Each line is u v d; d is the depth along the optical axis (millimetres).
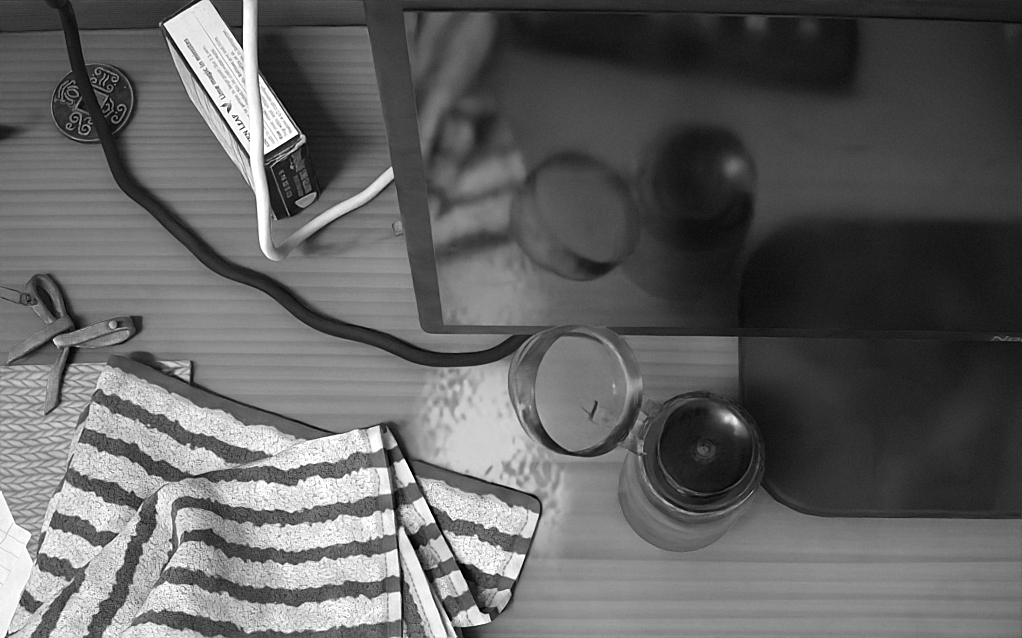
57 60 813
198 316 795
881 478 770
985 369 777
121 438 761
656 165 533
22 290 797
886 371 777
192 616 717
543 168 537
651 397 789
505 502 776
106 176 805
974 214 573
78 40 733
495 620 774
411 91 478
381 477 763
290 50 813
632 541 779
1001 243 603
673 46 445
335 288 796
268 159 731
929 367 777
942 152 516
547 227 595
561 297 681
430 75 465
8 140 808
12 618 754
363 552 758
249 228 801
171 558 728
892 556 778
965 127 496
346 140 807
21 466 781
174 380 780
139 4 824
